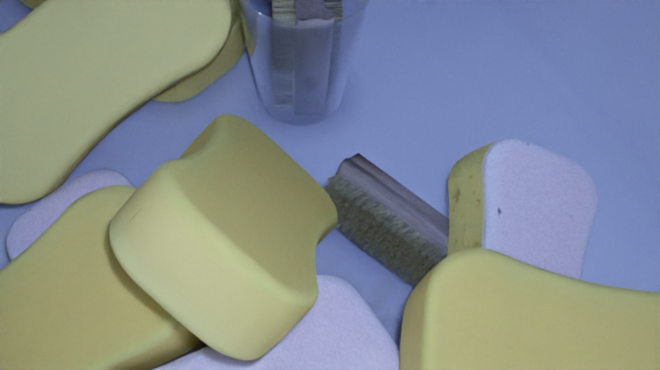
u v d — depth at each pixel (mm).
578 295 434
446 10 668
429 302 415
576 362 419
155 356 444
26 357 441
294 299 381
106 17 509
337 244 564
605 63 606
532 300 427
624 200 585
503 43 650
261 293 373
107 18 509
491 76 638
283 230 429
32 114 509
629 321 435
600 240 573
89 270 447
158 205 373
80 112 512
